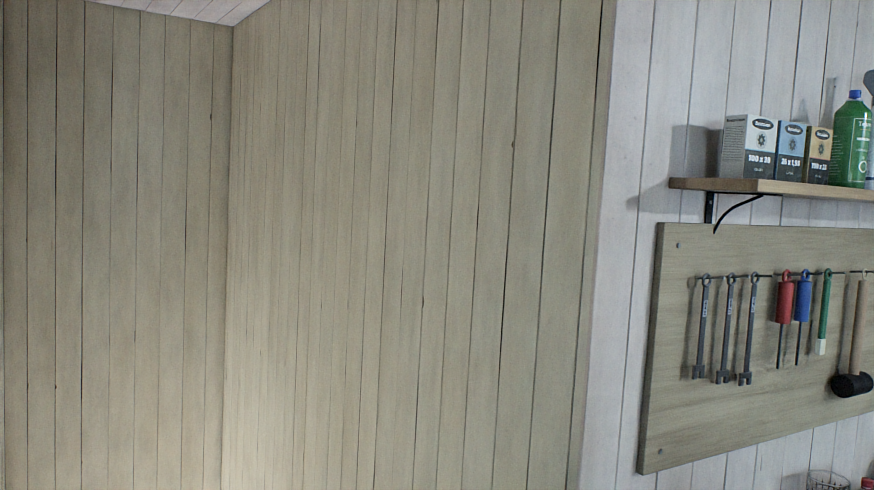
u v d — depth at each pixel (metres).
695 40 1.153
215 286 3.110
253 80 2.754
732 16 1.200
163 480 3.073
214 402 3.164
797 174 1.176
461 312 1.419
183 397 3.083
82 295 2.813
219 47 3.007
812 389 1.456
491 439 1.327
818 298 1.429
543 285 1.191
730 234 1.234
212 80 3.007
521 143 1.245
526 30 1.233
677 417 1.206
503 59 1.293
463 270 1.413
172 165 2.951
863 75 1.470
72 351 2.814
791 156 1.159
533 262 1.216
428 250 1.536
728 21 1.195
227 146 3.072
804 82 1.347
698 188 1.097
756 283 1.254
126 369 2.937
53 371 2.782
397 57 1.668
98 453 2.910
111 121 2.804
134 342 2.944
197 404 3.121
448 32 1.463
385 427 1.723
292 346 2.338
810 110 1.370
